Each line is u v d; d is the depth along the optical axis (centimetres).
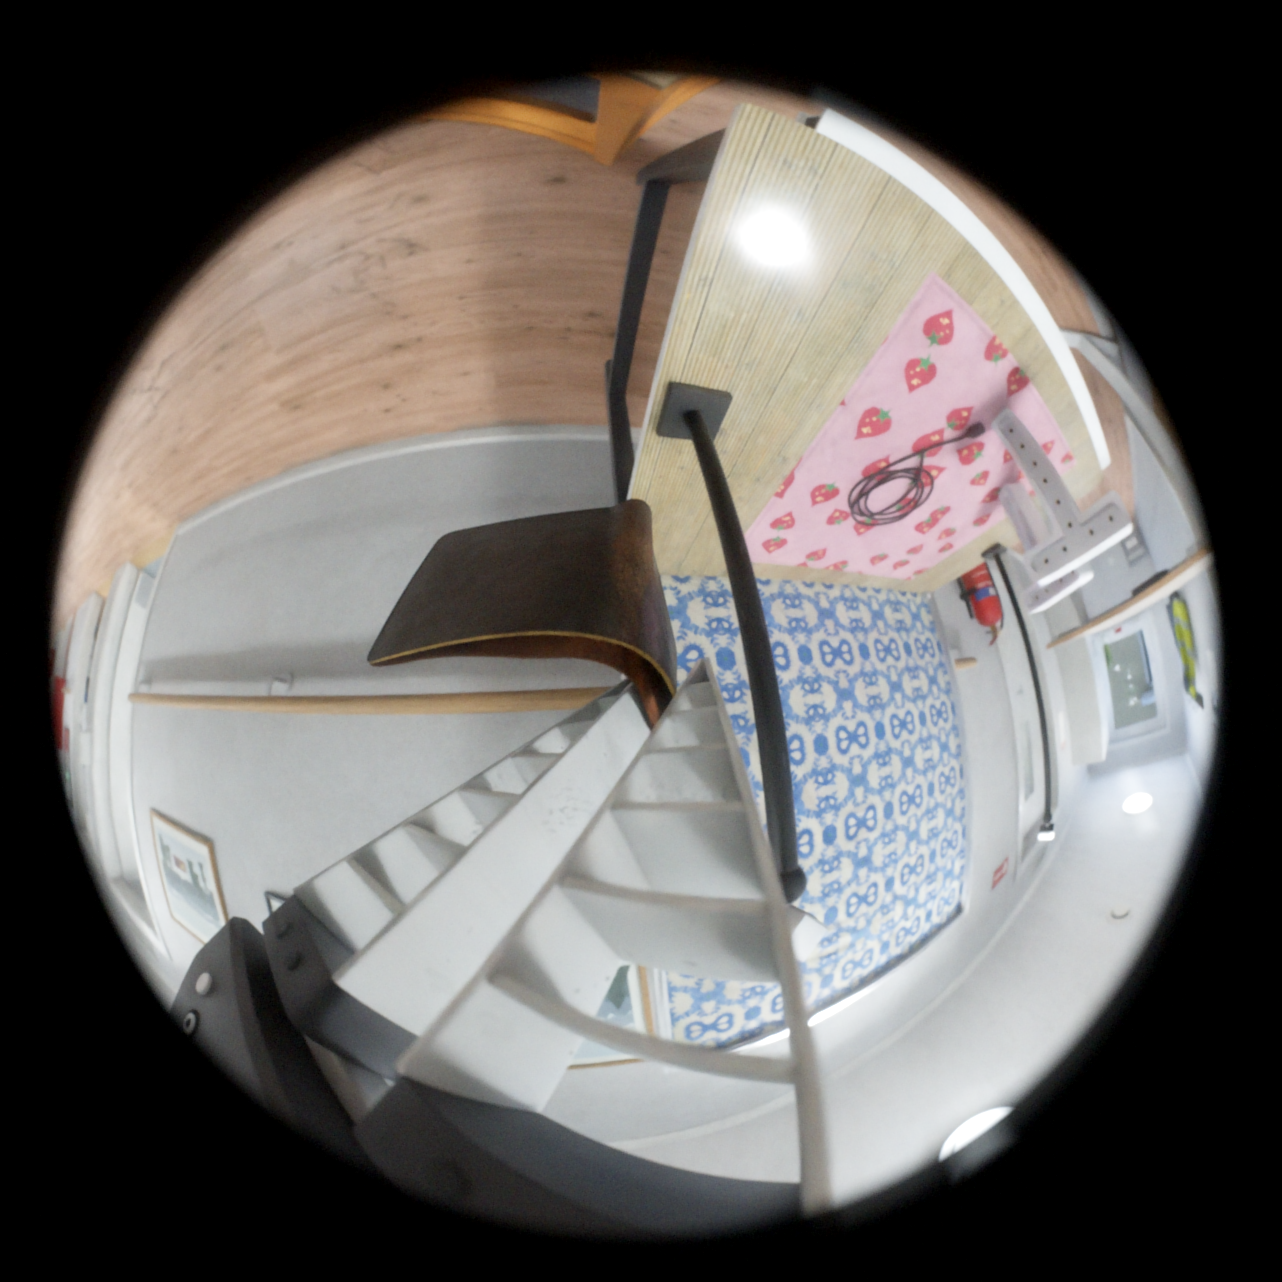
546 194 23.0
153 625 42.0
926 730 60.4
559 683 71.9
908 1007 55.4
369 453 79.4
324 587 66.7
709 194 7.2
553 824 6.7
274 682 57.0
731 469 34.9
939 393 19.4
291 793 51.1
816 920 14.2
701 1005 38.0
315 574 67.0
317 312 28.9
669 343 19.9
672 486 37.5
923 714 61.5
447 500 80.0
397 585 71.0
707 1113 38.3
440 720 64.8
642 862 5.5
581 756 8.0
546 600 7.9
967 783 57.9
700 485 37.5
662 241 38.2
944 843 53.2
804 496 39.2
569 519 11.3
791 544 50.9
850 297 13.2
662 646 8.6
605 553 9.3
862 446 29.5
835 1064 46.7
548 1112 34.0
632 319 47.1
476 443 87.5
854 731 56.9
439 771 61.8
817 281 12.6
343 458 77.3
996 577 150.0
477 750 64.7
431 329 50.8
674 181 14.8
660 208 22.8
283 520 68.5
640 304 43.7
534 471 87.3
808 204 6.2
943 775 58.1
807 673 58.4
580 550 9.5
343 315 34.5
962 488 32.6
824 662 59.8
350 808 54.6
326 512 72.3
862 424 26.4
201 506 56.7
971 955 63.8
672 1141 29.9
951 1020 39.8
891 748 57.4
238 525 63.7
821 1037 51.5
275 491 70.3
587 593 8.0
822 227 7.8
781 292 14.3
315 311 28.3
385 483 78.4
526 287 47.1
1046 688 124.2
